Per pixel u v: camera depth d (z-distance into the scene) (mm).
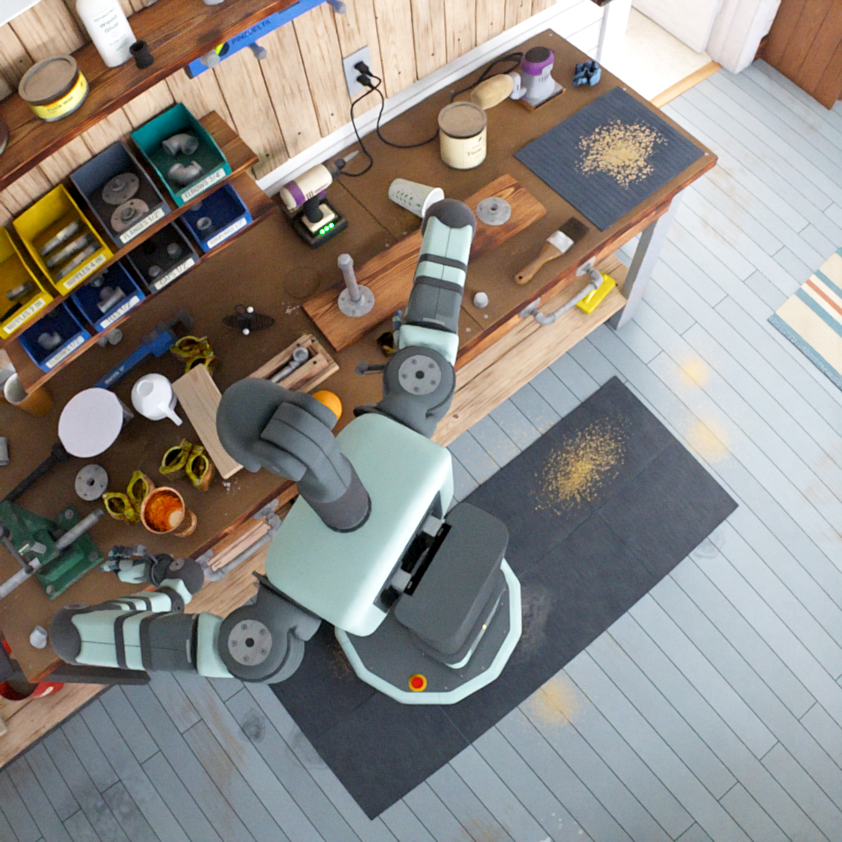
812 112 2819
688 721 2016
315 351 1494
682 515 2238
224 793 2011
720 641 2094
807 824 1871
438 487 953
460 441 2376
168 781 2028
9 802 2008
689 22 2867
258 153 1534
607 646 2115
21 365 1352
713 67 2923
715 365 2420
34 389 1347
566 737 2026
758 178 2698
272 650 884
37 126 983
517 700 2070
